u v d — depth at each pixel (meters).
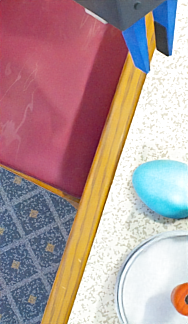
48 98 1.055
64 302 0.746
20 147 1.047
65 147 1.043
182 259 0.689
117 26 0.485
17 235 1.511
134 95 0.777
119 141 0.770
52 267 1.497
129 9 0.475
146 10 0.488
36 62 1.065
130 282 0.688
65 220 1.511
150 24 0.788
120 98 0.777
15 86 1.059
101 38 1.065
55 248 1.503
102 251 0.753
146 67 0.570
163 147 0.767
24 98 1.056
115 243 0.753
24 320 1.483
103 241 0.754
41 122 1.050
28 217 1.516
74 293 0.748
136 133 0.771
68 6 1.075
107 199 0.761
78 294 0.747
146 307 0.683
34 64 1.064
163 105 0.774
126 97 0.777
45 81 1.060
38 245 1.506
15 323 1.483
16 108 1.054
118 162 0.770
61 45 1.068
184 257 0.689
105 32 1.066
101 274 0.749
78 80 1.057
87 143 1.044
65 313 0.744
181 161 0.764
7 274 1.499
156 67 0.781
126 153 0.768
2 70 1.064
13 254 1.505
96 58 1.061
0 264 1.503
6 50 1.069
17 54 1.067
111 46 1.063
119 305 0.675
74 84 1.057
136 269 0.689
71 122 1.048
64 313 0.744
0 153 1.052
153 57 0.783
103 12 0.488
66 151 1.043
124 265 0.730
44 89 1.057
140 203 0.759
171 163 0.716
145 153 0.767
